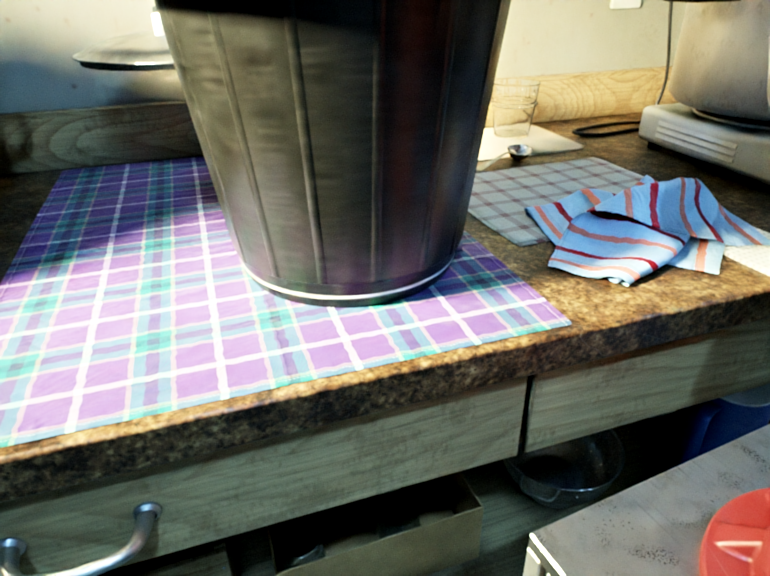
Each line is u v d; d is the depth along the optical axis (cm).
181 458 40.5
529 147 92.4
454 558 99.6
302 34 36.7
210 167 49.2
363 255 47.4
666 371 57.9
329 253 47.1
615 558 40.4
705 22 78.6
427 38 38.6
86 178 85.8
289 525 108.1
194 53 40.9
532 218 68.7
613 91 116.9
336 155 41.8
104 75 89.0
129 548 40.9
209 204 75.4
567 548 41.2
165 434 39.1
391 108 40.5
